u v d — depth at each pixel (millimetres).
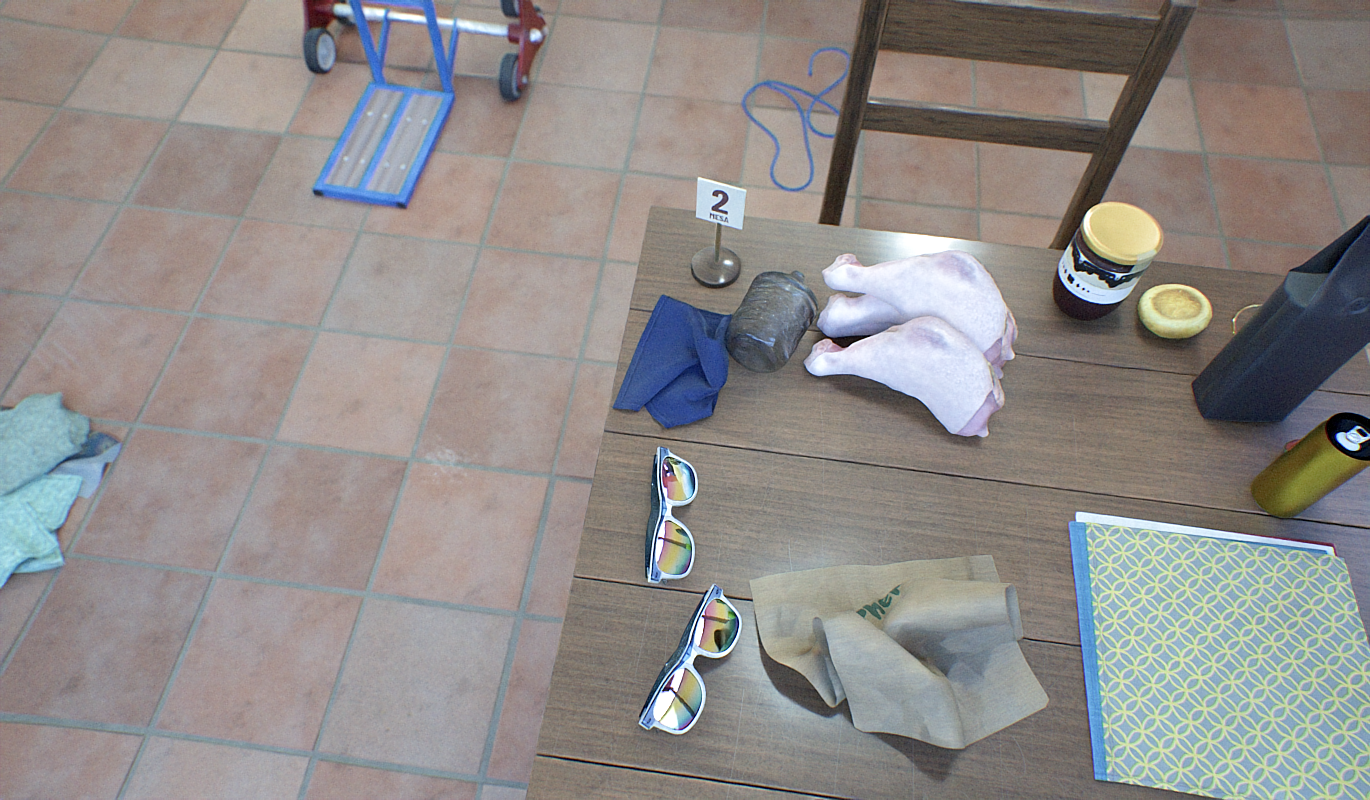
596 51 2493
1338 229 2209
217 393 1917
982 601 823
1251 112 2415
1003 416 1041
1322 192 2271
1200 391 1044
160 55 2452
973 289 979
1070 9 1221
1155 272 1153
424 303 2046
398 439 1869
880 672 821
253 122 2329
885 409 1042
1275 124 2392
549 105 2381
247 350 1974
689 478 973
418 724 1584
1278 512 968
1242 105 2429
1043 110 2405
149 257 2099
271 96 2379
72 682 1611
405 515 1783
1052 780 842
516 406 1913
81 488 1798
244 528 1763
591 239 2152
